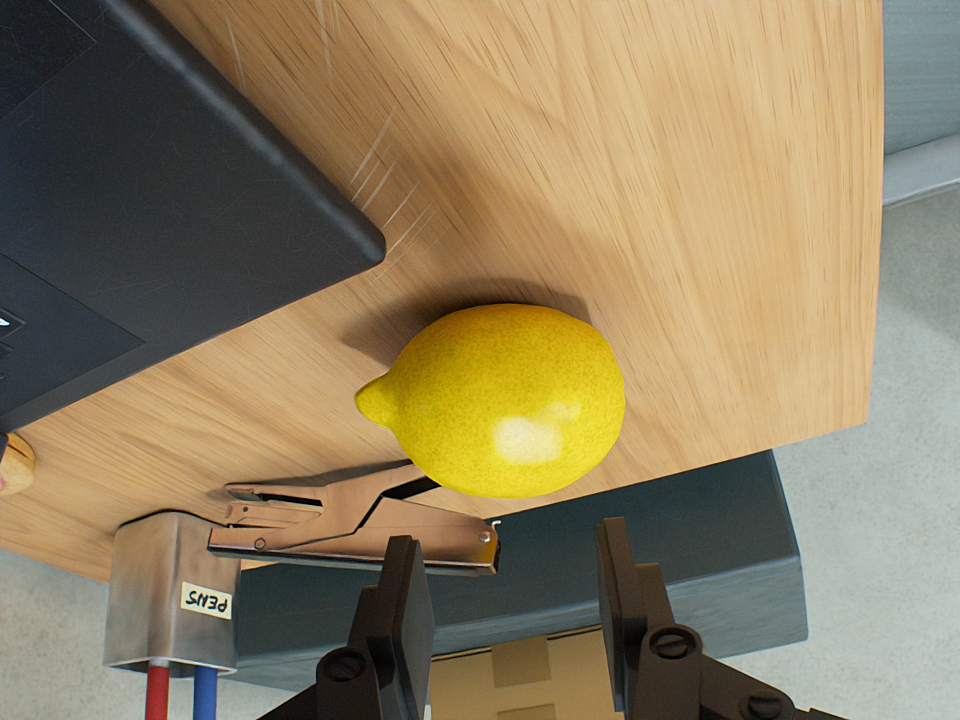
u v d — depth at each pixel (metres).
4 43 0.159
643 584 0.169
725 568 0.479
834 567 1.006
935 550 0.955
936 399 1.045
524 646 0.581
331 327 0.303
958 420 1.017
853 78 0.210
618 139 0.229
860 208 0.263
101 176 0.201
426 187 0.241
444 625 0.542
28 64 0.165
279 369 0.327
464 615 0.540
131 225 0.219
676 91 0.213
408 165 0.232
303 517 0.409
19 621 0.522
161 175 0.204
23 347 0.268
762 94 0.215
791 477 1.091
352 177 0.234
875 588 0.969
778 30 0.195
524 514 0.557
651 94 0.214
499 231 0.262
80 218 0.214
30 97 0.174
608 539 0.174
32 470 0.369
